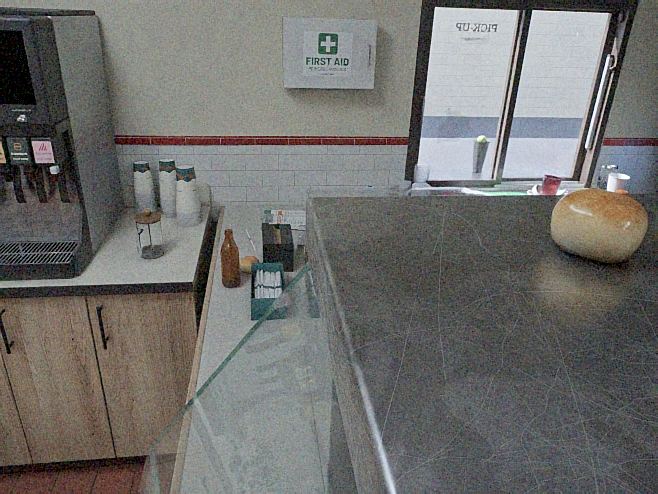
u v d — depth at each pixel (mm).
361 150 2379
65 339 1767
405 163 2434
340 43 2059
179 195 2094
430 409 250
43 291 1654
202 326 1470
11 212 1765
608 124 2485
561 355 294
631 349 302
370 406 251
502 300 349
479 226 473
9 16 1395
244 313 1541
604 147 2533
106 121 2063
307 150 2346
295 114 2271
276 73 2188
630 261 414
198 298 1856
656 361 292
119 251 1902
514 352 295
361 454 255
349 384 286
